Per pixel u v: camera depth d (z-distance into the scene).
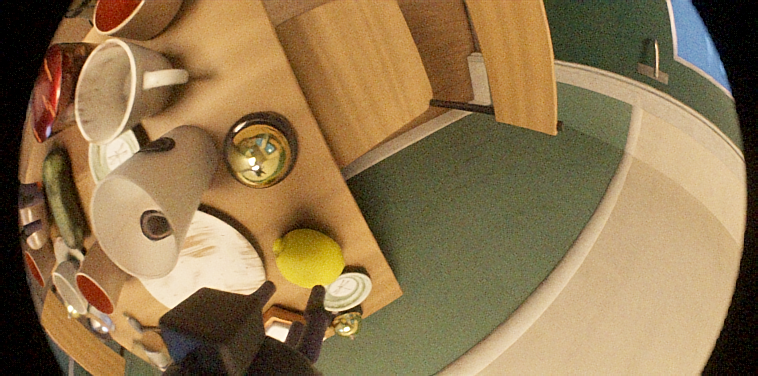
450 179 0.771
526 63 0.306
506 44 0.310
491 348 0.339
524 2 0.220
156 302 0.218
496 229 0.554
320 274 0.250
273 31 0.174
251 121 0.194
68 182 0.073
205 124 0.183
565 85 0.679
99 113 0.073
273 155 0.187
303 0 0.655
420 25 0.909
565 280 0.371
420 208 0.711
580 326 0.285
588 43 0.499
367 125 0.571
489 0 0.264
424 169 0.864
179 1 0.096
